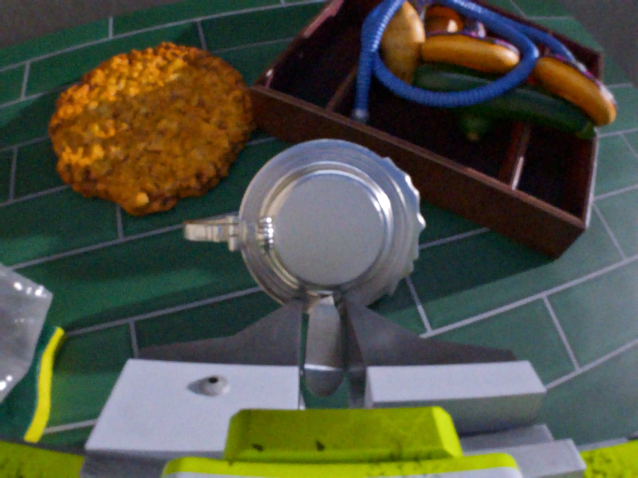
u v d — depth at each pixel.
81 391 0.365
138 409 0.084
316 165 0.158
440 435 0.065
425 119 0.534
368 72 0.472
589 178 0.432
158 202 0.445
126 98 0.506
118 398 0.087
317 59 0.576
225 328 0.404
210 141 0.479
